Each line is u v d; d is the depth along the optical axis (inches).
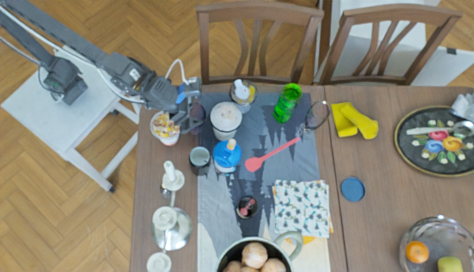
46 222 72.34
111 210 74.12
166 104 37.28
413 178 50.19
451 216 48.74
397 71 75.48
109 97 54.21
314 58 90.65
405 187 49.64
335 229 46.92
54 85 48.31
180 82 85.42
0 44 85.14
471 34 97.19
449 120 53.67
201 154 47.67
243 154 49.42
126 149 70.47
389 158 50.94
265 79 60.71
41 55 44.72
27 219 72.26
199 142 49.52
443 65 72.84
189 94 37.62
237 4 48.27
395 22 52.90
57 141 51.27
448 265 43.11
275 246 39.51
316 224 46.73
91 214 73.54
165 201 46.45
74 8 90.18
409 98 54.57
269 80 60.92
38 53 44.34
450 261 43.32
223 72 87.24
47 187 74.70
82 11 90.06
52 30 35.70
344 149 50.87
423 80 78.58
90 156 77.64
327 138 51.25
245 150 49.64
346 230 46.98
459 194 49.91
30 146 77.36
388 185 49.55
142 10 91.55
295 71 58.54
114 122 80.71
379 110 53.46
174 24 90.87
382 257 46.16
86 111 53.16
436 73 75.70
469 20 98.81
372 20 51.83
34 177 75.19
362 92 54.29
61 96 50.88
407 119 52.90
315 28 51.12
